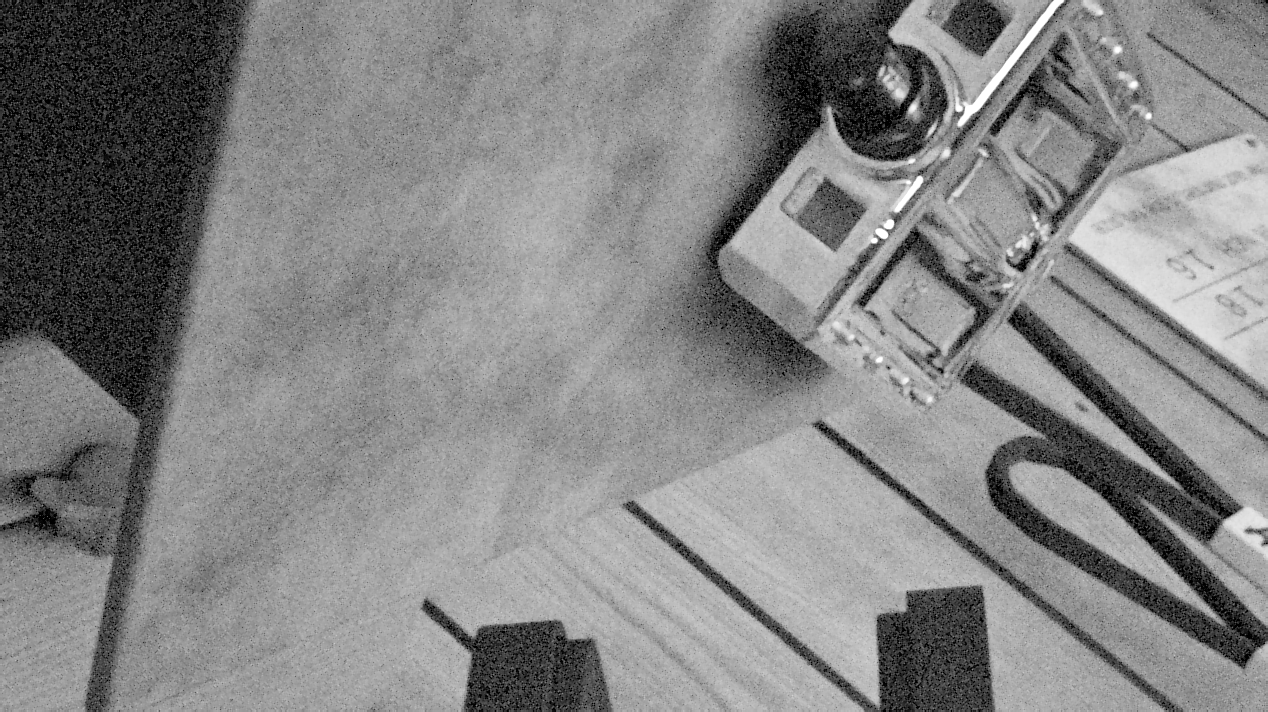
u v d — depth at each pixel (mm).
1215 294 1383
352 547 359
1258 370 1328
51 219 336
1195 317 1346
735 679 924
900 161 371
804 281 381
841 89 351
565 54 315
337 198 295
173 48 306
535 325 358
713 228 385
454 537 385
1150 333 1321
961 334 450
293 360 311
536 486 397
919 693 127
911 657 130
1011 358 1229
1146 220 1423
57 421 548
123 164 321
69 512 542
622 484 425
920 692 127
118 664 328
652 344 396
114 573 318
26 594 585
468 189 318
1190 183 1498
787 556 1004
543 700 129
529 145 323
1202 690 1060
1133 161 1505
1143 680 1047
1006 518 1102
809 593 990
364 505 353
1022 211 427
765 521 1017
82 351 344
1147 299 1339
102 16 312
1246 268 1432
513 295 347
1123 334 1311
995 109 379
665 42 333
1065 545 1027
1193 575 1052
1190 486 1027
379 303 319
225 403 305
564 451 396
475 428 365
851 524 1044
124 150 320
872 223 378
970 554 1066
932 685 128
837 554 1021
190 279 284
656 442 424
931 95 367
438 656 858
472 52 297
